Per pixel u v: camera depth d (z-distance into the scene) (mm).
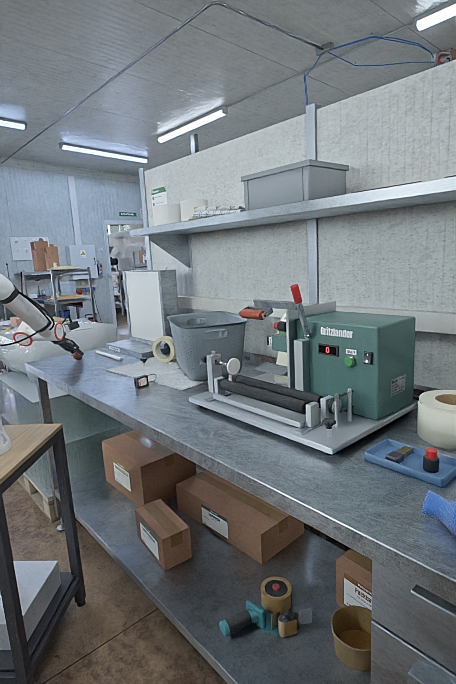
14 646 1281
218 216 1559
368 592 1265
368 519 737
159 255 2377
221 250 1975
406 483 842
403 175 1289
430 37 3673
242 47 3794
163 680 1412
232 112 5348
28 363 2063
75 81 4408
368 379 1072
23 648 1293
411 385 1173
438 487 822
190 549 1622
